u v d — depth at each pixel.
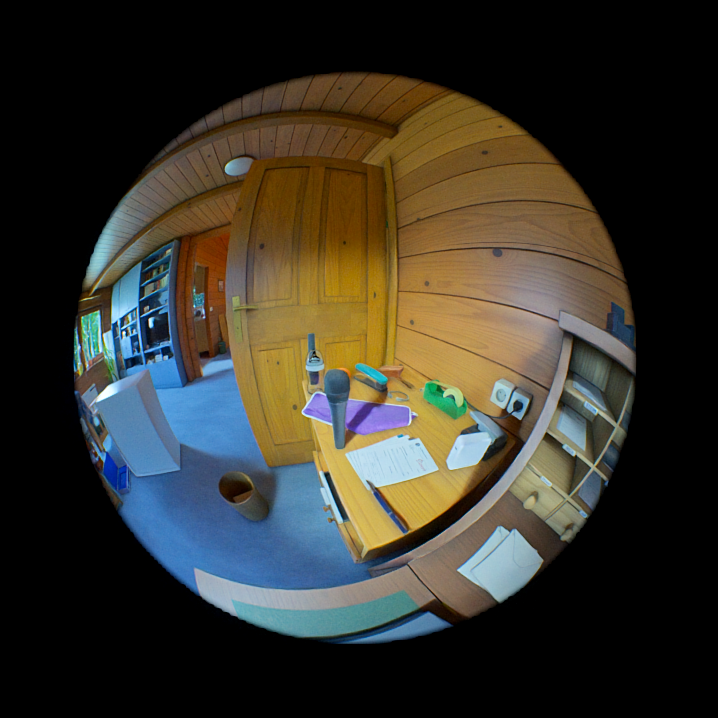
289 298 0.793
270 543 0.458
